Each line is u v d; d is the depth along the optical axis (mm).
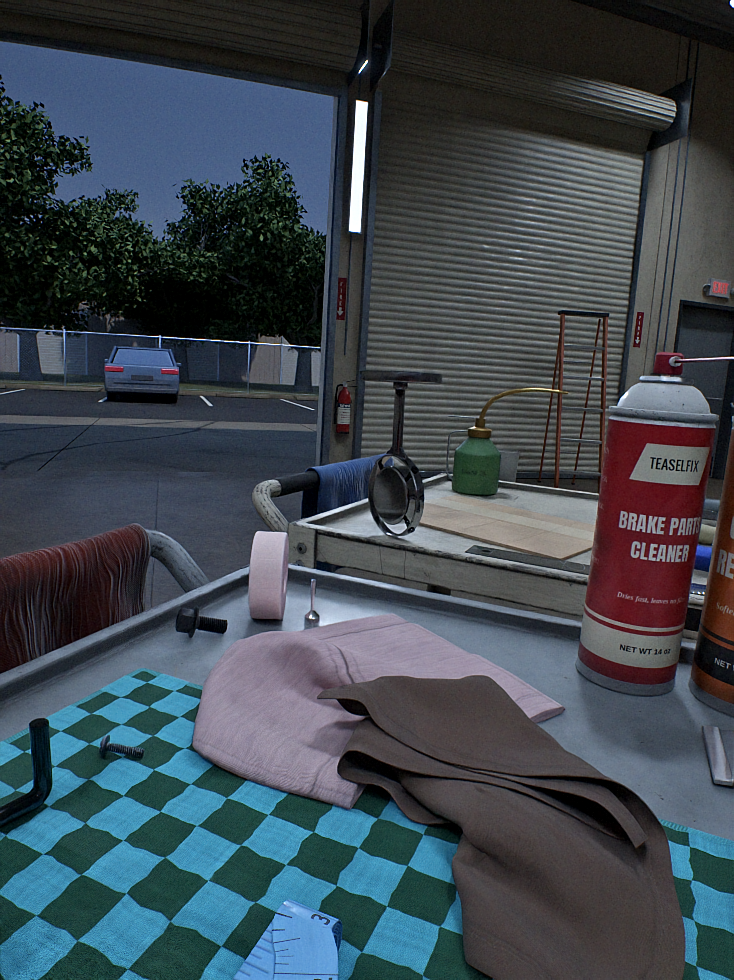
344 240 5992
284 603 510
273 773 296
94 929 211
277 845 258
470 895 222
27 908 217
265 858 250
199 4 4774
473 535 793
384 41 5383
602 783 296
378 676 365
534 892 232
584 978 197
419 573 701
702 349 7665
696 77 6790
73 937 207
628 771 325
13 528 3777
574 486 6683
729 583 383
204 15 4836
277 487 878
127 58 5099
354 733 309
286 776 294
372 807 286
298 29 5045
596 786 283
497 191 6298
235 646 380
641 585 396
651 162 6818
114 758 309
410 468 739
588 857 240
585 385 7029
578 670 441
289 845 259
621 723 373
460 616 530
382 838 266
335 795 284
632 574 397
